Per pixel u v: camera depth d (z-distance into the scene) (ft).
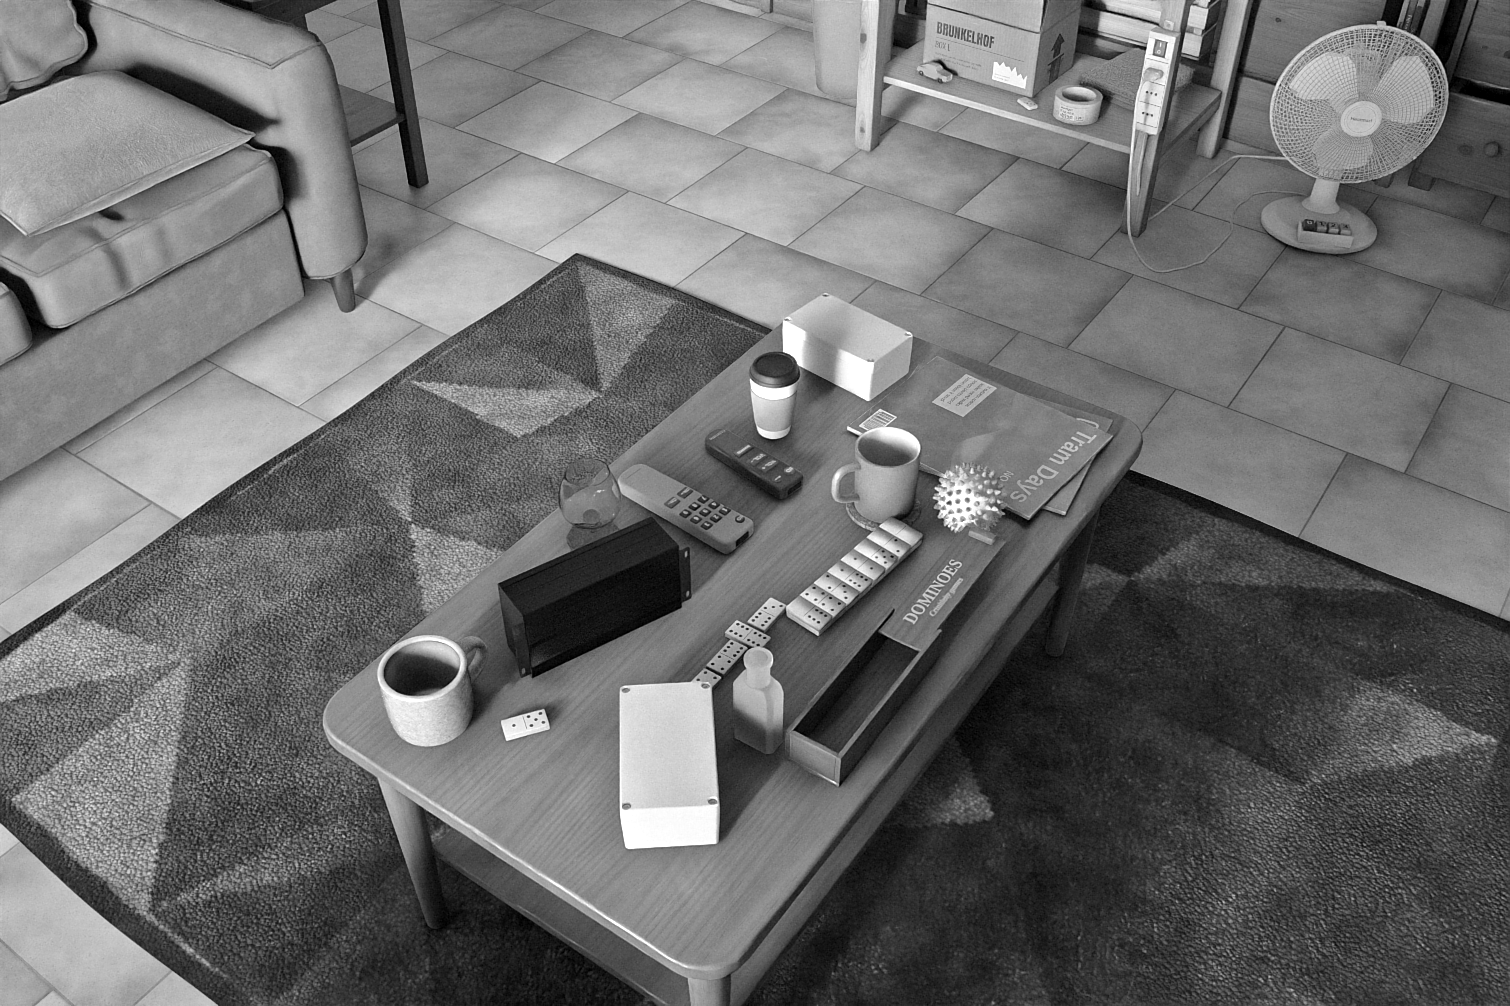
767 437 6.094
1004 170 10.811
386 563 7.519
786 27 12.857
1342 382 8.755
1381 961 5.724
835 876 5.494
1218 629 7.145
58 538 7.693
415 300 9.460
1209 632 7.129
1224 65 10.459
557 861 4.492
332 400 8.629
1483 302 9.450
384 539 7.659
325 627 7.167
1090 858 6.116
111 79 7.949
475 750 4.829
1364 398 8.631
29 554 7.597
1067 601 6.728
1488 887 5.981
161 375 8.124
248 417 8.503
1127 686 6.856
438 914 5.792
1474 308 9.389
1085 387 8.712
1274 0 10.375
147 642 7.082
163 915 5.901
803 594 5.310
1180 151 11.050
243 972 5.701
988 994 5.632
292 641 7.093
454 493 7.943
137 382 7.999
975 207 10.377
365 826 6.246
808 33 12.754
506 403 8.571
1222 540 7.644
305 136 8.219
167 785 6.414
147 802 6.341
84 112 7.607
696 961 4.224
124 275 7.480
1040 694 6.821
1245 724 6.675
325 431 8.368
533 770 4.765
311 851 6.147
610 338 9.083
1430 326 9.225
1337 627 7.150
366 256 9.885
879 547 5.494
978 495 5.445
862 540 5.620
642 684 5.054
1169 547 7.603
